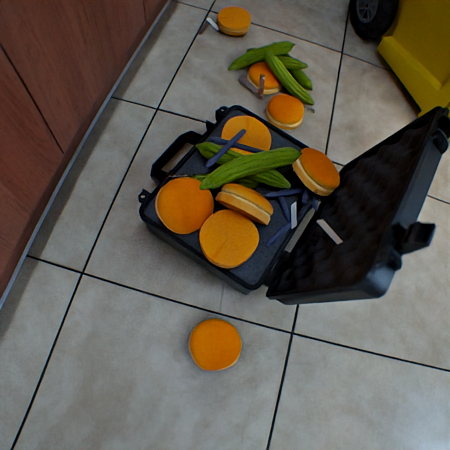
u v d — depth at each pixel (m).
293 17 1.052
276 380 0.655
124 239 0.698
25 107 0.433
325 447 0.624
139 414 0.590
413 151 0.473
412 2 0.883
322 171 0.611
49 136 0.513
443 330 0.754
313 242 0.531
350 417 0.652
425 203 0.873
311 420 0.638
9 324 0.599
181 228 0.575
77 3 0.468
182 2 0.989
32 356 0.589
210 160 0.577
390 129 0.943
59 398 0.573
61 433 0.555
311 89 0.912
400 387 0.690
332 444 0.628
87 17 0.504
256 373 0.653
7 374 0.570
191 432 0.595
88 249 0.677
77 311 0.632
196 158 0.671
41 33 0.417
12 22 0.367
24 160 0.468
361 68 1.017
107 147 0.765
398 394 0.684
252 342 0.673
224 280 0.689
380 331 0.727
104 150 0.761
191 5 0.991
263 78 0.865
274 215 0.657
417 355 0.722
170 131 0.809
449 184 0.913
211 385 0.631
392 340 0.724
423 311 0.762
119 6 0.588
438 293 0.786
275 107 0.843
